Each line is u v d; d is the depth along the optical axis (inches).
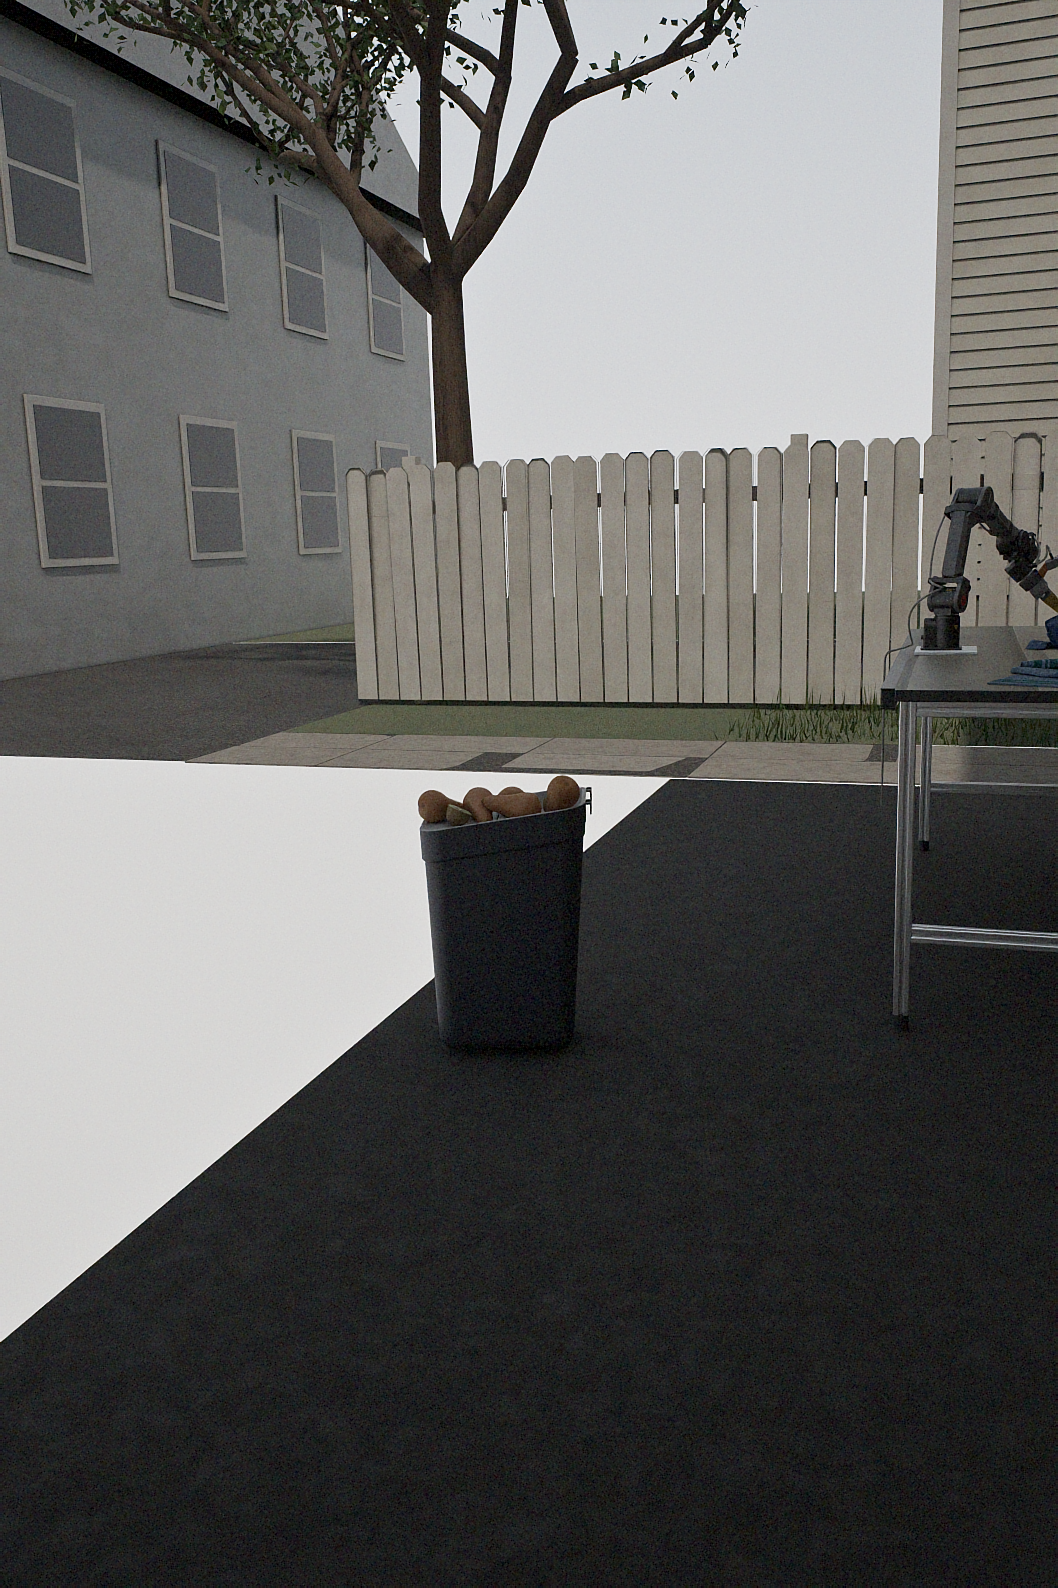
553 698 311.33
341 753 255.02
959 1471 57.35
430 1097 97.65
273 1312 71.01
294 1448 60.28
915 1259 73.96
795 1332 67.64
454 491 309.37
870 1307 69.58
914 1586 51.24
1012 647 132.14
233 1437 61.17
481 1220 79.82
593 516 299.03
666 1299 70.94
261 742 273.06
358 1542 54.48
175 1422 62.36
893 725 265.14
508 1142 89.97
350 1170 86.75
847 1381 63.63
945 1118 91.28
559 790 98.90
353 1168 87.01
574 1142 89.63
